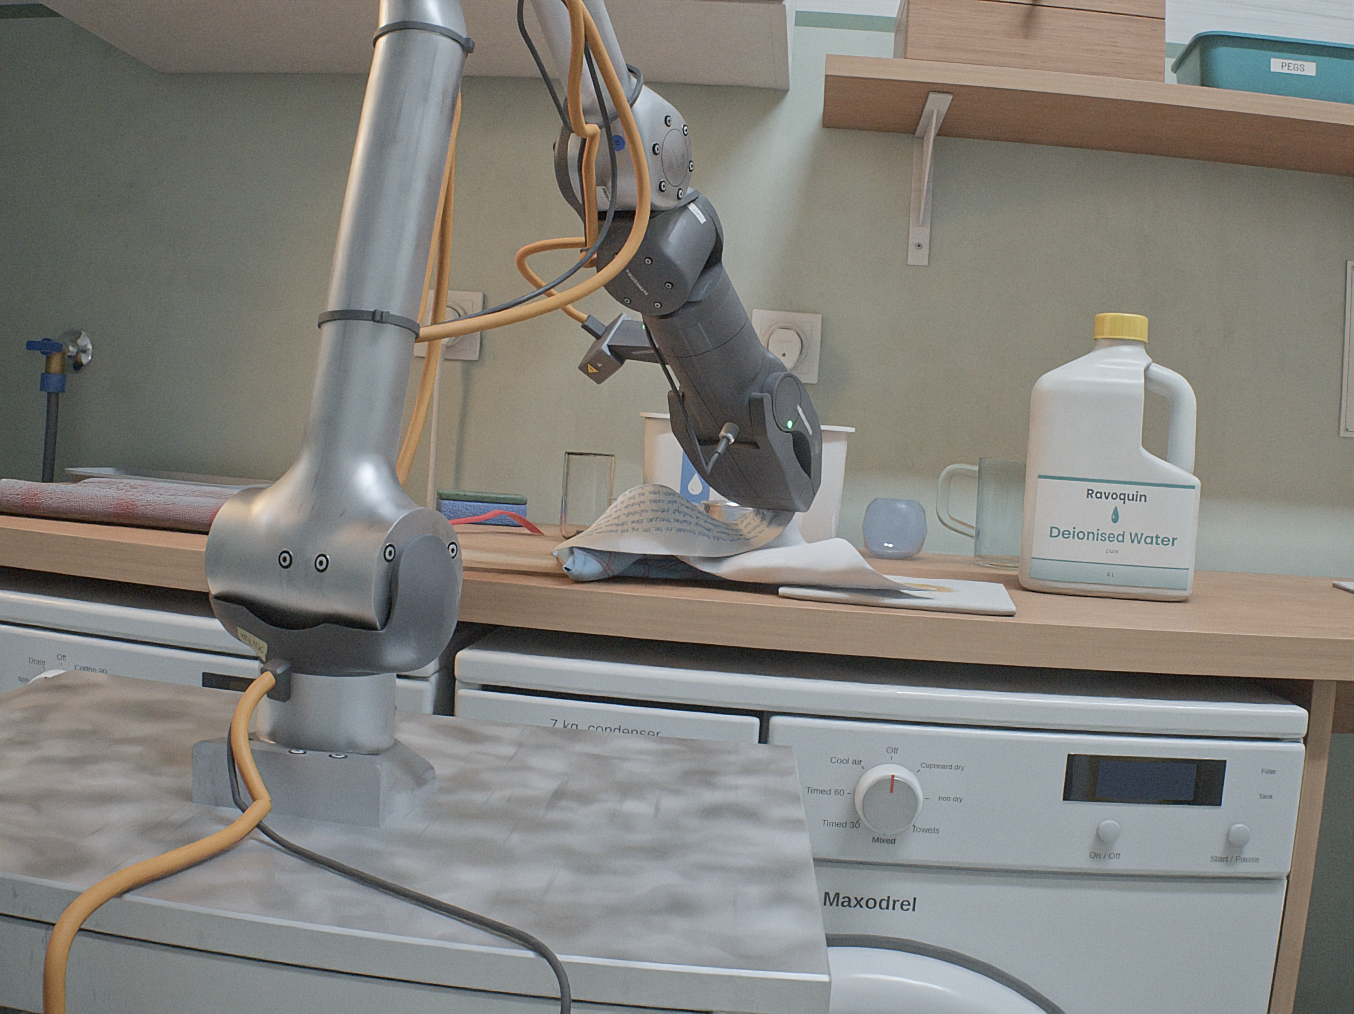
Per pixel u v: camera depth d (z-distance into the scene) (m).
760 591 0.945
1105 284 1.454
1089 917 0.844
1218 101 1.235
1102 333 1.085
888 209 1.469
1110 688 0.897
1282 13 1.450
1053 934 0.845
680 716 0.856
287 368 1.503
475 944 0.407
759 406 0.899
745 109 1.481
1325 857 1.423
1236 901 0.838
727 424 0.915
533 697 0.865
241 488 1.317
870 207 1.471
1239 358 1.444
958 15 1.254
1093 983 0.842
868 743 0.851
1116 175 1.456
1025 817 0.844
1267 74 1.271
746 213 1.478
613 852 0.520
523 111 1.495
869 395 1.466
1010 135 1.433
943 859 0.846
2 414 1.523
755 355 0.900
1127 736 0.847
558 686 0.865
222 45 1.390
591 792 0.609
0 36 1.537
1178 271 1.450
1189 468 1.073
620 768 0.659
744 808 0.602
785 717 0.858
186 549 0.891
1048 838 0.843
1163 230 1.452
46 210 1.526
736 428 0.914
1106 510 1.044
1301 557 1.434
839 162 1.474
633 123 0.693
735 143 1.481
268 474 1.501
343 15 1.273
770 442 0.906
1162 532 1.035
